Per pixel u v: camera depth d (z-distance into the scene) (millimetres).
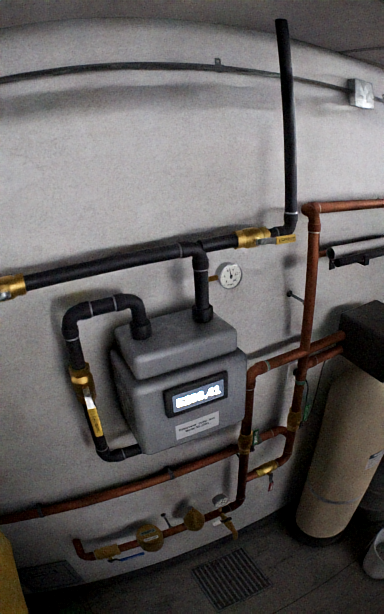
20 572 1154
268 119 915
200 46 751
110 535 1283
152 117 785
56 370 919
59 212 780
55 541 1166
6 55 569
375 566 1279
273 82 875
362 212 1215
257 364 1094
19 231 752
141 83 738
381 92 1057
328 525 1495
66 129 711
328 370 1460
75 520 1162
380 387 1187
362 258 1082
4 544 664
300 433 1557
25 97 637
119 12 609
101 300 774
